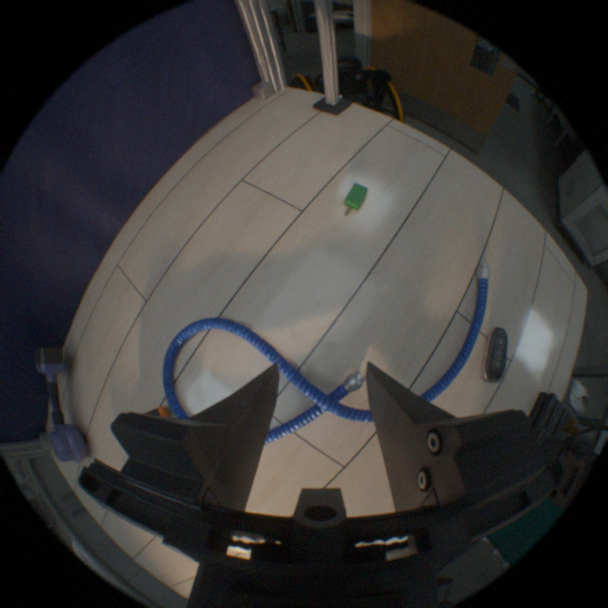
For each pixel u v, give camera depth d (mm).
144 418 50
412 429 65
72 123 142
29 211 162
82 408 332
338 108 349
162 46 148
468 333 266
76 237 290
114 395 324
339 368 289
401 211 311
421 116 1319
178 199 367
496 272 278
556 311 248
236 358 307
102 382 332
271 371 112
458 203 302
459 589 595
